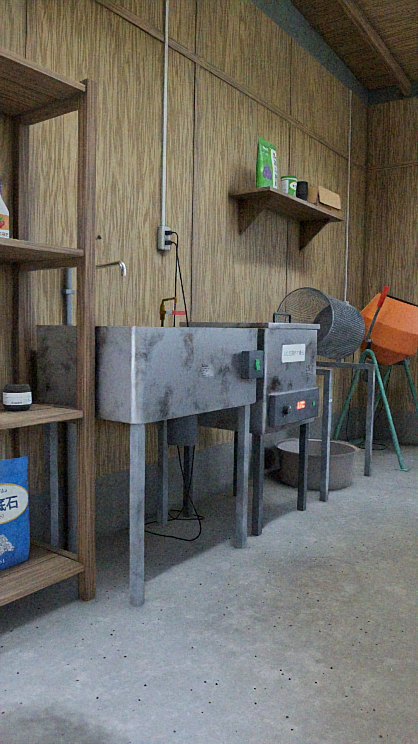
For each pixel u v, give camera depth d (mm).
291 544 2208
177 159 2488
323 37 3565
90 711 1210
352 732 1156
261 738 1138
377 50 3504
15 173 1803
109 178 2169
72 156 2017
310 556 2091
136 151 2279
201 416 2409
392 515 2571
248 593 1789
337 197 3331
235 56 2801
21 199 1807
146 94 2304
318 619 1629
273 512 2594
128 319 2301
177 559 2045
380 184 4224
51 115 1714
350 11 3128
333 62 3724
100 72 2096
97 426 2196
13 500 1663
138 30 2242
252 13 2904
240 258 2943
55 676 1332
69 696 1259
